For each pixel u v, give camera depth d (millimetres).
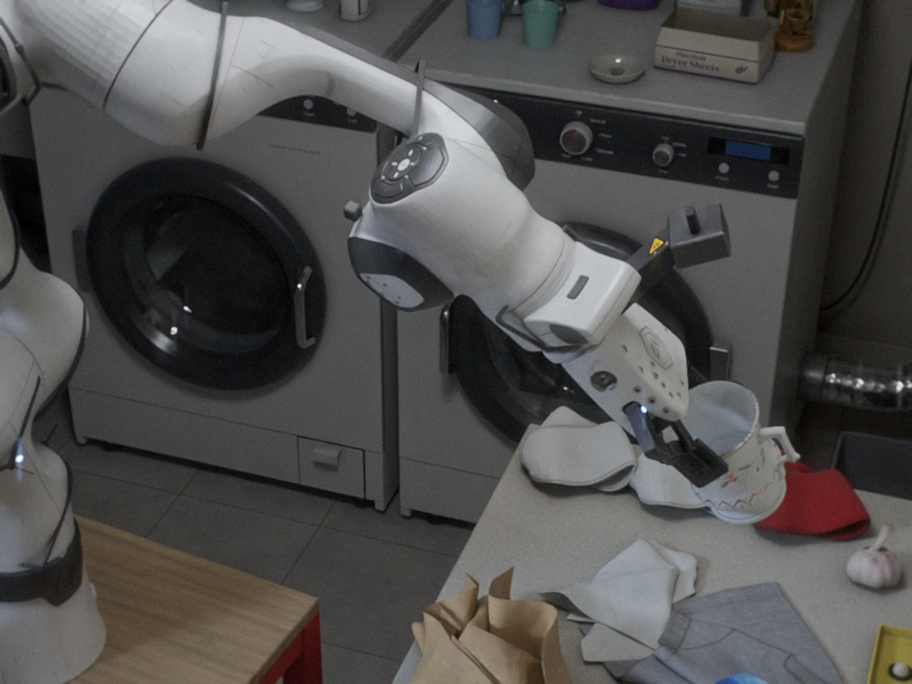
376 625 3134
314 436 3335
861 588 1862
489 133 1354
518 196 1277
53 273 3347
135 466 3540
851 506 1921
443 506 3318
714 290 2867
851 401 3413
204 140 1340
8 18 1322
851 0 3091
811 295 3346
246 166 3060
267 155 3033
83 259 3262
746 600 1839
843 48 3030
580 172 2839
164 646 1752
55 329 1580
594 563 1897
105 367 3429
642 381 1315
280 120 2986
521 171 1372
